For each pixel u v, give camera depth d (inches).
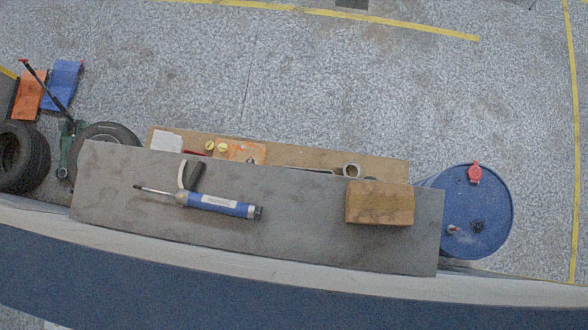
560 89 126.50
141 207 58.61
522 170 121.15
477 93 126.12
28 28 132.95
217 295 27.00
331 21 131.10
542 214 118.34
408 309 26.71
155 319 26.66
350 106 125.40
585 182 120.11
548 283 63.80
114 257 27.49
